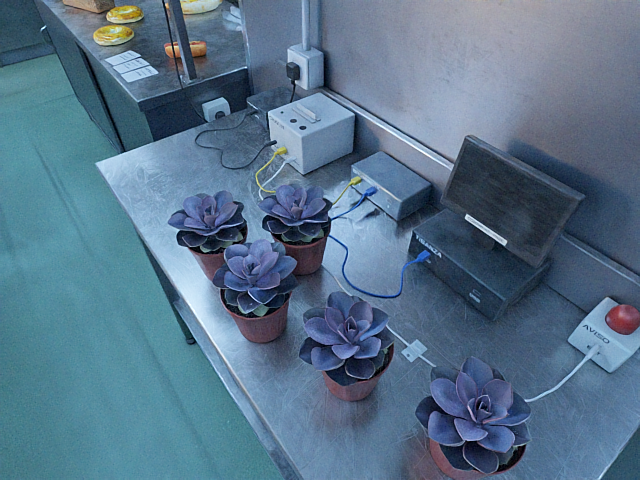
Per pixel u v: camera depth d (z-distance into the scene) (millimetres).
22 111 3053
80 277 1984
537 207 681
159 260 873
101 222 2243
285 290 665
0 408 1557
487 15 702
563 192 642
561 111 675
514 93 725
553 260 784
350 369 569
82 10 1921
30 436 1488
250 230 932
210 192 1023
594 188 688
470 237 817
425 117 915
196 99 1463
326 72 1126
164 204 993
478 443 489
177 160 1115
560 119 682
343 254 881
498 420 522
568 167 707
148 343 1741
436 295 807
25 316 1835
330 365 564
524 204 696
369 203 992
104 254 2085
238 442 1471
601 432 631
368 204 990
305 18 1034
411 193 921
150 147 1157
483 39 727
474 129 826
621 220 676
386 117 1015
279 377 694
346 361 597
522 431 518
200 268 857
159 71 1483
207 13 1886
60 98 3185
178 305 1512
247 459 1432
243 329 702
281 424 642
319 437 628
